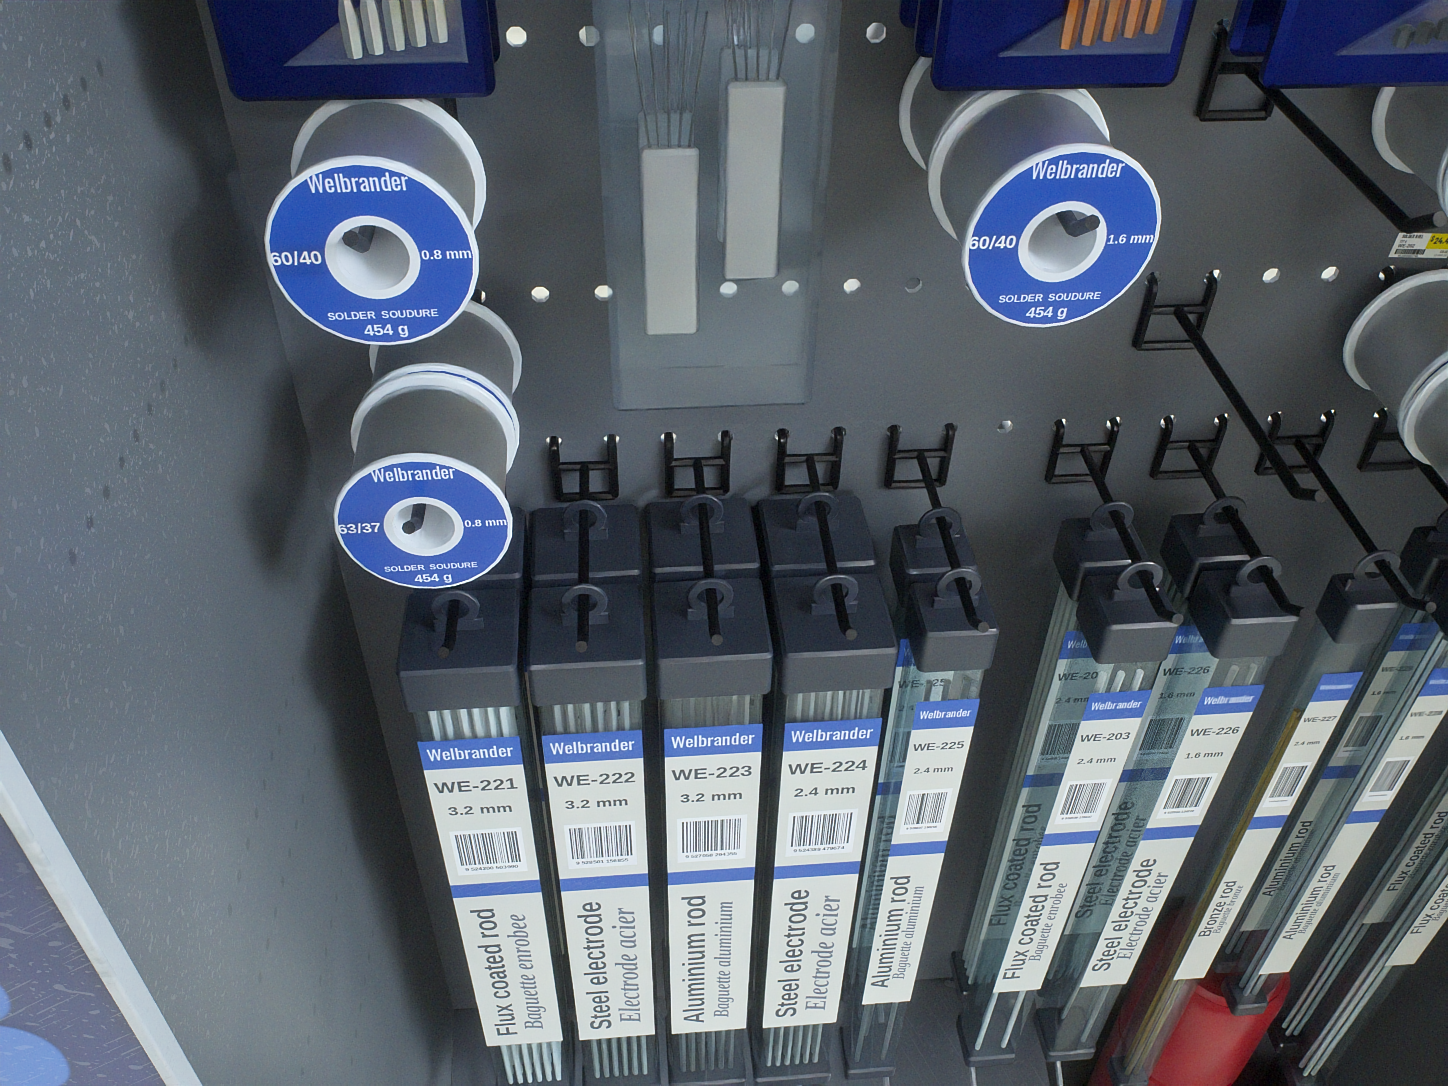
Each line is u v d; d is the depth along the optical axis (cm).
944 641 51.1
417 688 49.4
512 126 45.8
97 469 32.9
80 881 30.1
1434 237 51.9
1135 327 53.8
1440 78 38.1
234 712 43.2
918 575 53.7
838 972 66.7
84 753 31.5
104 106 34.3
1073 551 54.9
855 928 72.4
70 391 31.5
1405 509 62.2
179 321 39.4
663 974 79.3
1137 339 53.8
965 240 37.2
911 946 67.3
